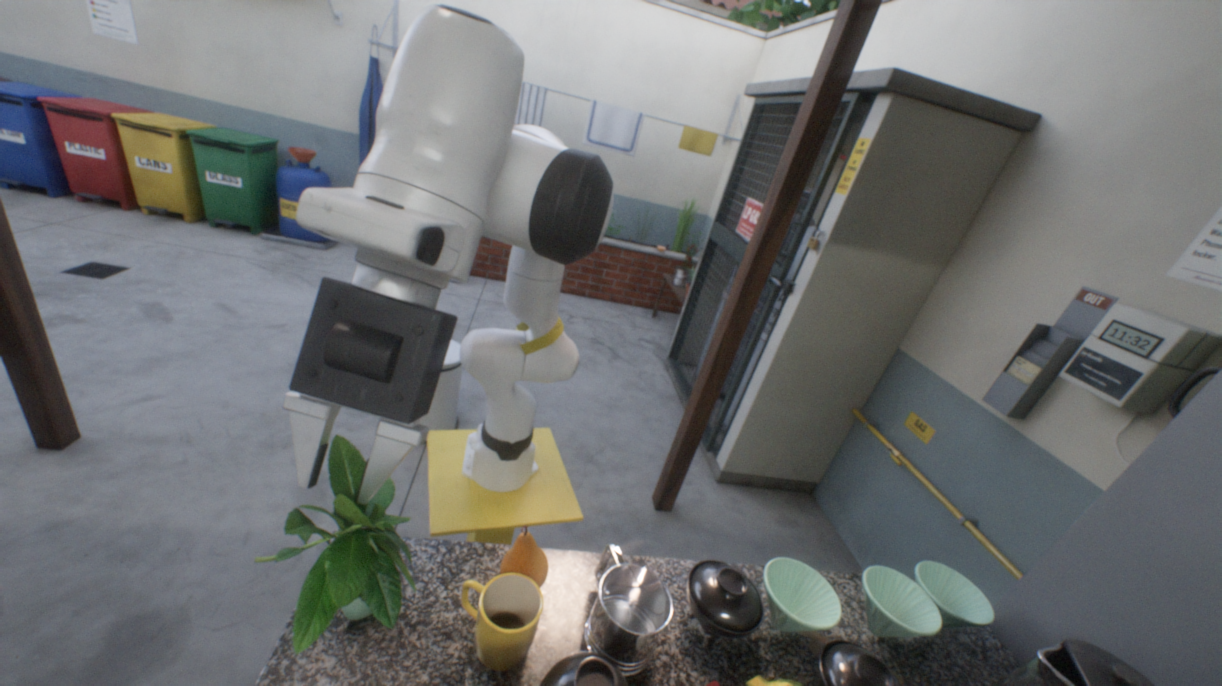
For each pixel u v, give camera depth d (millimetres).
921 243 1851
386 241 246
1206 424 637
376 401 313
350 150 4037
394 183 287
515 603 635
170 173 3537
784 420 2216
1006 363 1618
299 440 325
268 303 2921
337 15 3570
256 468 1803
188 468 1733
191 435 1871
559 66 3886
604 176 391
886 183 1724
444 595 658
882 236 1821
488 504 1054
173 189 3593
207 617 1318
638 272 4279
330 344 295
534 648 622
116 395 1966
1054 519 1410
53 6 3418
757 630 723
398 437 326
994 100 1594
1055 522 1406
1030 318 1566
